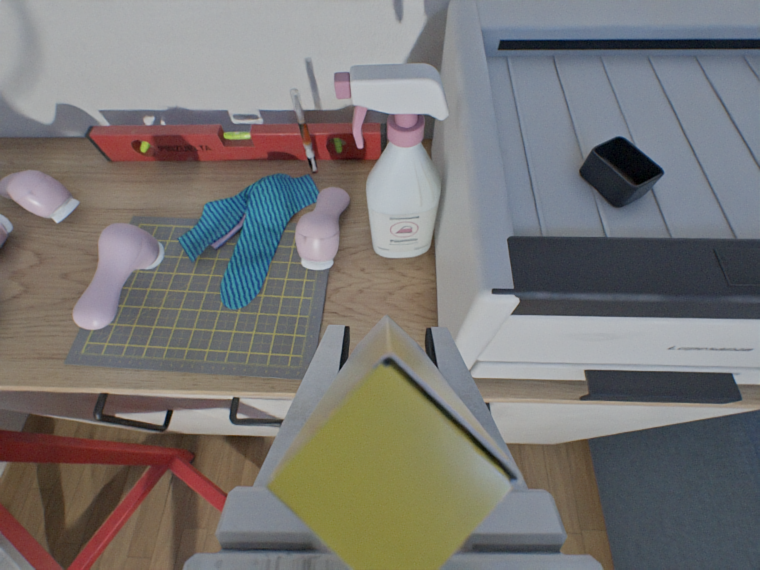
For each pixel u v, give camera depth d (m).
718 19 0.358
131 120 0.590
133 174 0.576
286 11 0.443
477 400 0.118
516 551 0.084
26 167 0.587
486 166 0.275
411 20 0.448
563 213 0.291
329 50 0.482
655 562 0.790
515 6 0.376
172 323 0.457
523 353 0.323
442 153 0.424
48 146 0.608
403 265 0.491
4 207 0.550
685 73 0.366
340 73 0.291
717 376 0.351
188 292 0.476
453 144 0.341
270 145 0.556
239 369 0.429
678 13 0.364
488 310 0.241
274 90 0.536
